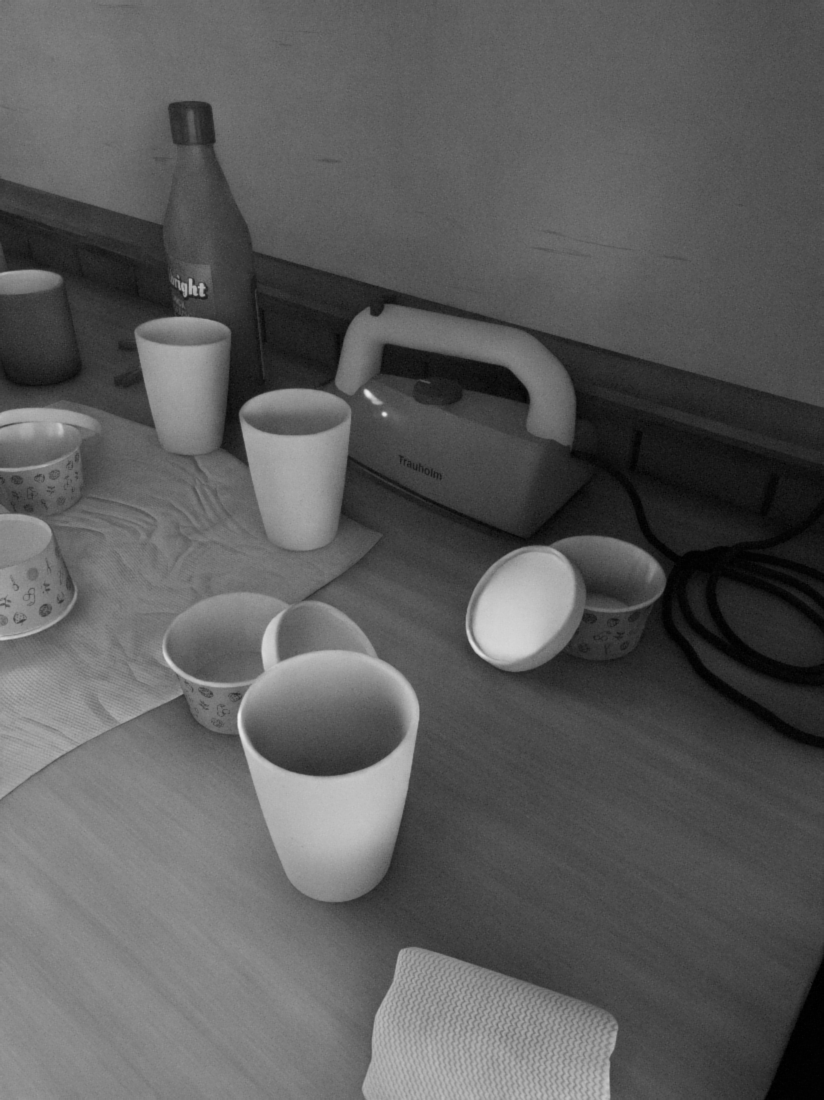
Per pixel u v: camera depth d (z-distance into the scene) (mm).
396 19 716
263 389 837
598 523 694
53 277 889
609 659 562
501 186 723
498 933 407
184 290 764
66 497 694
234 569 637
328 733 435
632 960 398
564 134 670
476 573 637
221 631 542
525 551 568
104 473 749
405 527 687
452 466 675
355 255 858
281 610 530
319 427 659
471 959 397
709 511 710
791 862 441
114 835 449
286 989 385
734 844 449
